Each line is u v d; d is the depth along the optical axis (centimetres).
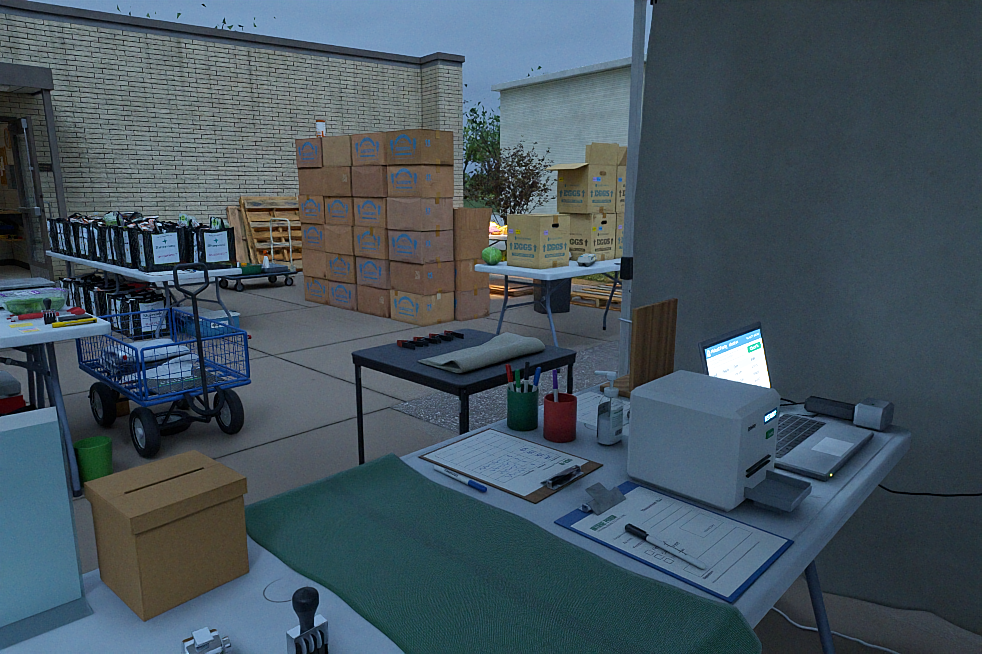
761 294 208.9
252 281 931.7
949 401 180.4
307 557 102.5
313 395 421.6
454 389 205.4
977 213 169.8
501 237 796.7
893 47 170.8
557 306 700.3
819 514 117.3
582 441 150.0
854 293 185.3
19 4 858.4
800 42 190.0
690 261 221.7
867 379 188.6
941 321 177.6
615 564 100.8
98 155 940.3
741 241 209.4
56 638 84.7
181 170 1006.5
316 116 1115.6
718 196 210.2
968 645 193.9
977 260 171.6
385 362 228.9
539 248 465.3
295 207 1068.6
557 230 475.4
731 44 199.7
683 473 121.2
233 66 1025.9
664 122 222.6
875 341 185.9
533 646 82.9
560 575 98.0
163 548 88.3
